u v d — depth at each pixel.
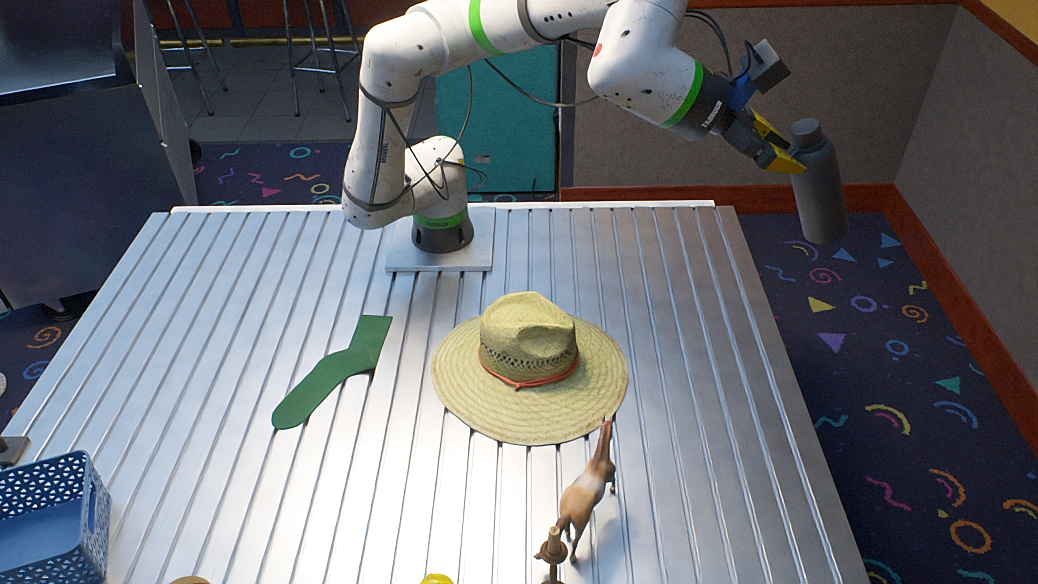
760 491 1.259
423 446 1.350
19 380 2.557
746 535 1.197
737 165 3.044
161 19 4.377
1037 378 2.207
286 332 1.591
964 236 2.578
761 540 1.190
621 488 1.285
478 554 1.184
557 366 1.379
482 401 1.396
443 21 1.249
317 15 4.345
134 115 2.345
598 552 1.181
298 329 1.596
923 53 2.718
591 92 2.842
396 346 1.549
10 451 1.351
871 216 3.158
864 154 3.000
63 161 2.349
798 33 2.677
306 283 1.714
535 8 1.159
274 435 1.391
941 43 2.692
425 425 1.387
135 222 2.562
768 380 1.449
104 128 2.335
